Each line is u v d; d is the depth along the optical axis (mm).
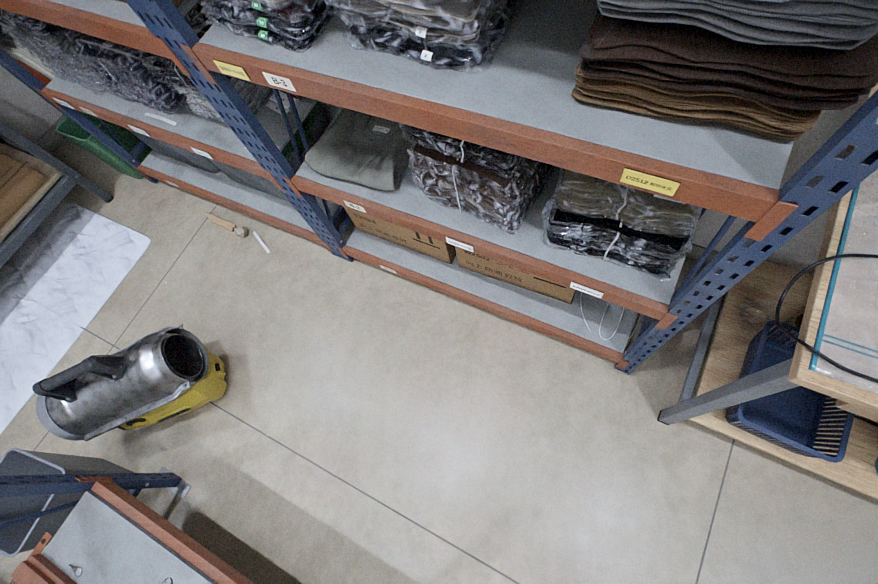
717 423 1196
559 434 1418
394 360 1601
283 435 1561
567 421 1429
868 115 430
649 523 1287
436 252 1537
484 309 1539
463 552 1335
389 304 1688
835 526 1220
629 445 1373
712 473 1310
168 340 1488
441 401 1518
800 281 1303
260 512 1474
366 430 1522
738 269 718
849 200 737
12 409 1778
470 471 1419
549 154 681
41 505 1500
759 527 1244
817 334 667
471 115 702
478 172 936
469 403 1501
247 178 1760
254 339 1724
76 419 1386
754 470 1296
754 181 582
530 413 1457
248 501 1494
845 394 632
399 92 747
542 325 1439
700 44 529
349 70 787
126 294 1907
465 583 1304
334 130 1242
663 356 1457
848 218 726
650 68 570
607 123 655
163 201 2080
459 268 1565
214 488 1529
